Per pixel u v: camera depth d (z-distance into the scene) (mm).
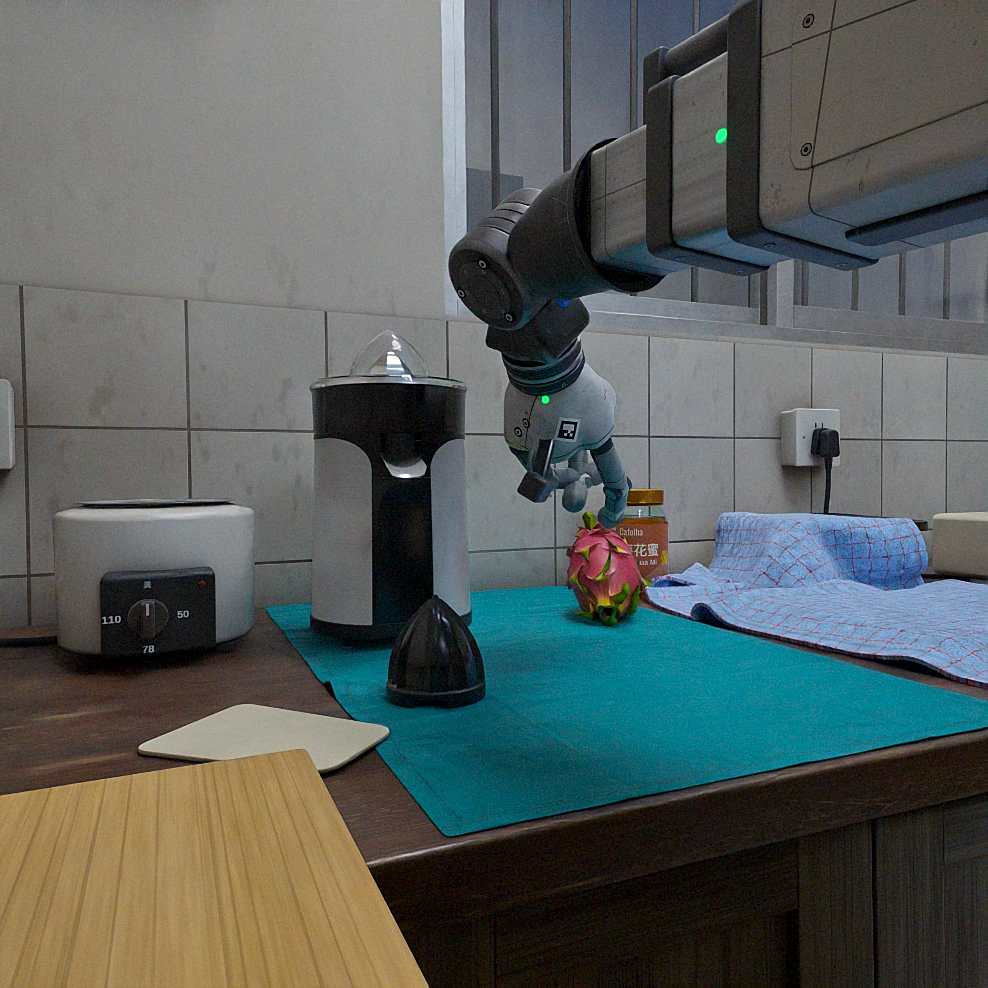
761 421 1147
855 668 568
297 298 881
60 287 788
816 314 1258
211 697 511
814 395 1188
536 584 1002
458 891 304
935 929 458
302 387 878
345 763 384
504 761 389
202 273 840
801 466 1180
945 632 593
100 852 199
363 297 911
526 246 449
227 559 637
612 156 397
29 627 764
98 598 595
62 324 783
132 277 813
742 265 387
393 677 492
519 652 624
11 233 771
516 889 314
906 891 448
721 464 1119
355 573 631
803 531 861
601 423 580
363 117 908
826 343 1252
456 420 667
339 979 148
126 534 592
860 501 1230
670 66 395
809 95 289
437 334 942
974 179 264
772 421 1156
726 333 1171
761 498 1150
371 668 579
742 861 401
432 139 942
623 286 435
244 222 857
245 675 567
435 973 334
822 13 285
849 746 408
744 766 381
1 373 763
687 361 1092
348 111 901
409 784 361
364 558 629
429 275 944
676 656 607
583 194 414
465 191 1053
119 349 803
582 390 570
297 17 877
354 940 160
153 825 214
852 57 276
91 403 794
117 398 803
